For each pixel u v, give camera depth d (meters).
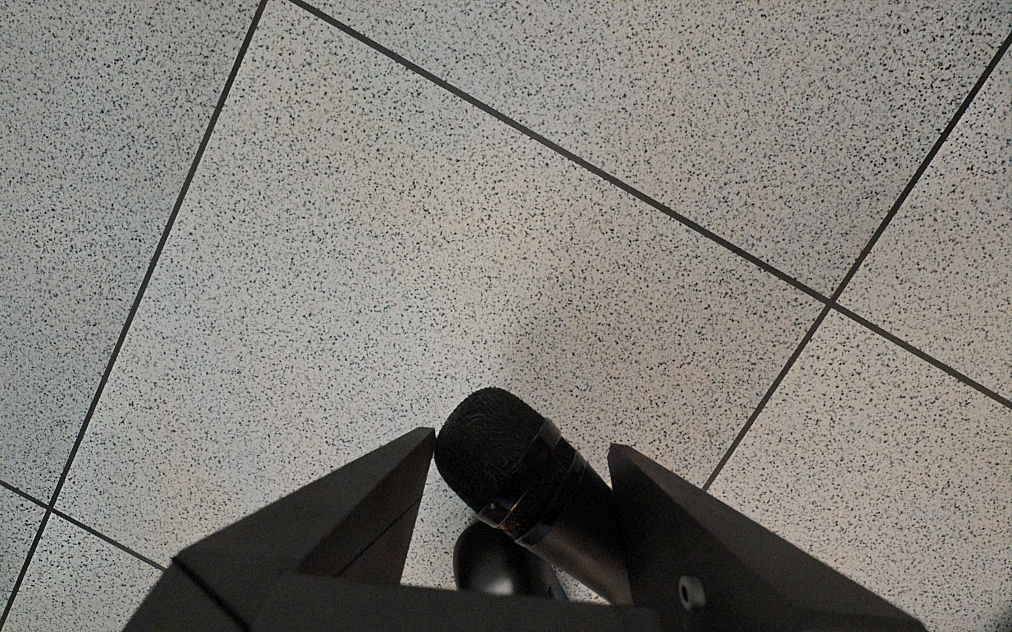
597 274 0.230
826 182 0.218
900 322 0.225
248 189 0.234
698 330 0.231
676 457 0.241
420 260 0.234
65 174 0.238
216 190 0.235
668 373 0.235
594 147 0.222
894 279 0.223
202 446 0.255
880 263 0.222
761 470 0.240
